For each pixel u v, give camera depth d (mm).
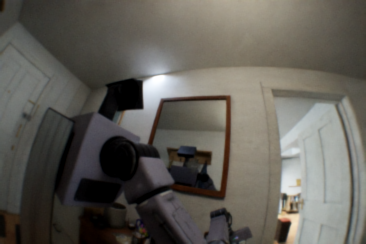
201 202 699
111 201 318
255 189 634
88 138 260
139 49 1089
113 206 732
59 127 243
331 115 777
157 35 933
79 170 229
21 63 693
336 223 387
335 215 443
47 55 1029
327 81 714
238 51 944
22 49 641
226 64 1108
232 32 798
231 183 700
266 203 572
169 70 1317
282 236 1397
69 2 533
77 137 272
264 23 649
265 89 885
